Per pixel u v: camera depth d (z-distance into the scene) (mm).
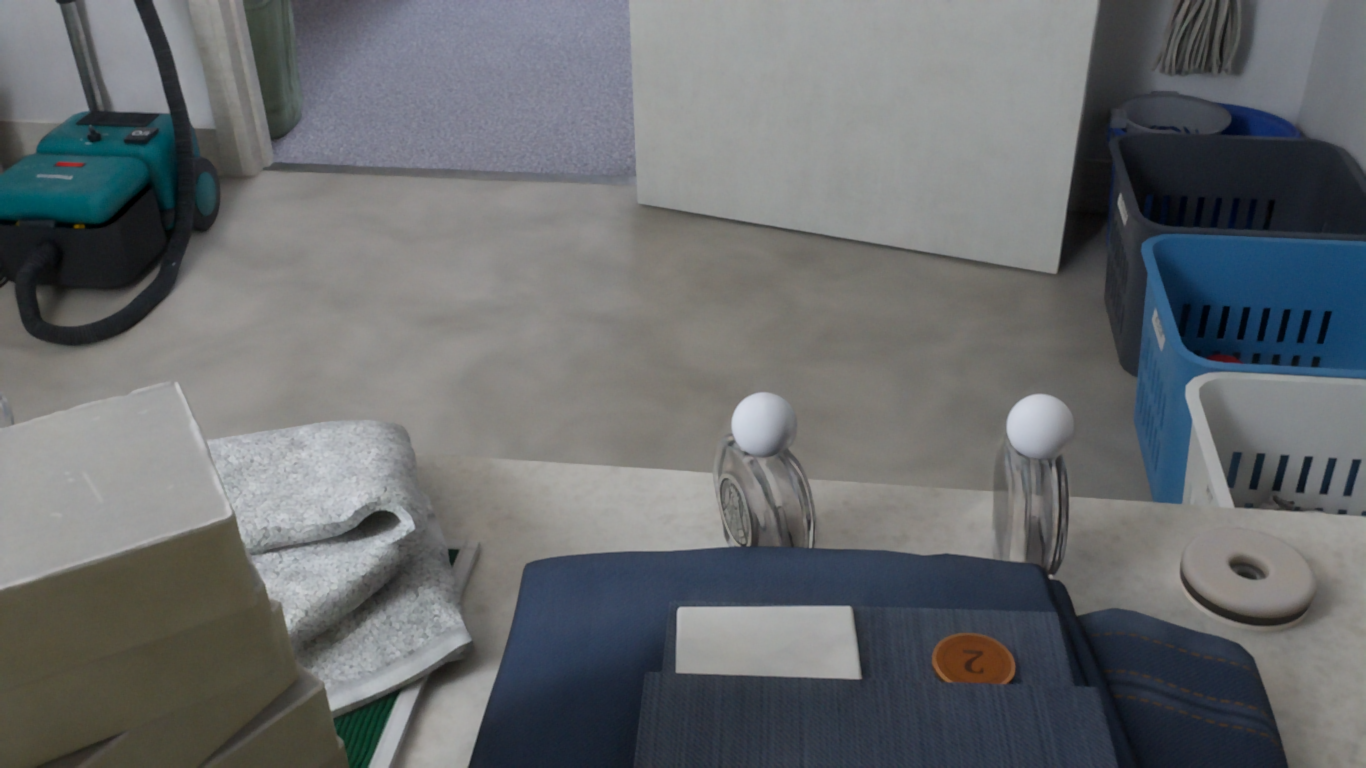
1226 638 483
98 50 2911
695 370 2326
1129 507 546
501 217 2831
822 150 2620
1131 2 2561
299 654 466
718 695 386
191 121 2975
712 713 380
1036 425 478
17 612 260
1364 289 2054
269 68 3099
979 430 2162
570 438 2167
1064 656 408
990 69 2407
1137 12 2569
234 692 316
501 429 2191
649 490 561
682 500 555
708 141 2709
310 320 2493
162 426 300
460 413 2232
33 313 2422
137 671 284
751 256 2665
